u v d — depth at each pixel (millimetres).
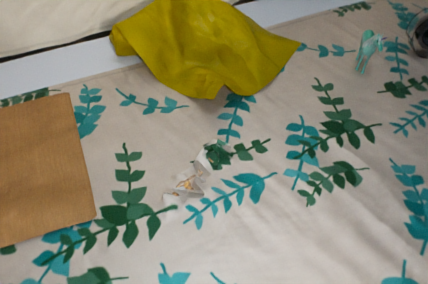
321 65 595
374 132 497
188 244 384
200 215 407
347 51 622
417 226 402
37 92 541
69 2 587
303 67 591
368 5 732
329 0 743
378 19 696
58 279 358
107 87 551
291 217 407
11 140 475
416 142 486
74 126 492
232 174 445
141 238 388
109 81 560
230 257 375
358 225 402
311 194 428
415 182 442
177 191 417
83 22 624
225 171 447
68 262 369
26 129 488
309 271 367
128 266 368
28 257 372
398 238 392
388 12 716
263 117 513
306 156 466
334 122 508
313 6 725
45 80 561
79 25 623
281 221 404
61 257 373
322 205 418
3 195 413
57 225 389
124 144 475
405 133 496
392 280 361
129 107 523
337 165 458
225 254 377
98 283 356
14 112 506
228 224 399
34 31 592
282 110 523
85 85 553
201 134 489
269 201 420
